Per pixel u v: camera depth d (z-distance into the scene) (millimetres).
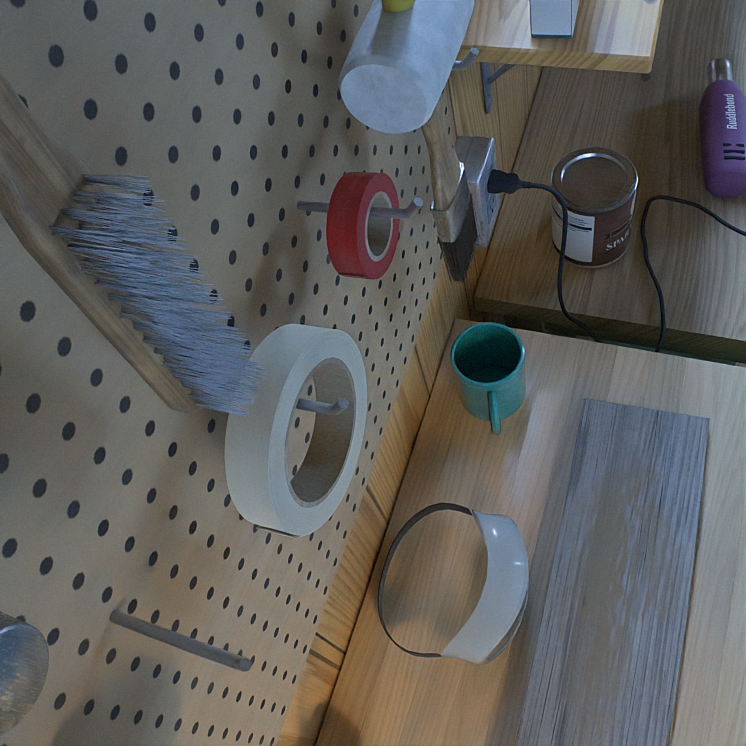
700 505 779
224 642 464
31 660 212
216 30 339
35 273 266
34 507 287
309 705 726
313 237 479
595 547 782
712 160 1019
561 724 706
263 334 440
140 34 293
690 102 1154
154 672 392
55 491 297
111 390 319
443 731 742
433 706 756
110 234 201
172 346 254
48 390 283
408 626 802
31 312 268
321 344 391
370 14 419
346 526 646
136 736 385
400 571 834
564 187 969
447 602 806
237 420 364
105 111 283
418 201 411
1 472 267
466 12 434
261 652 522
